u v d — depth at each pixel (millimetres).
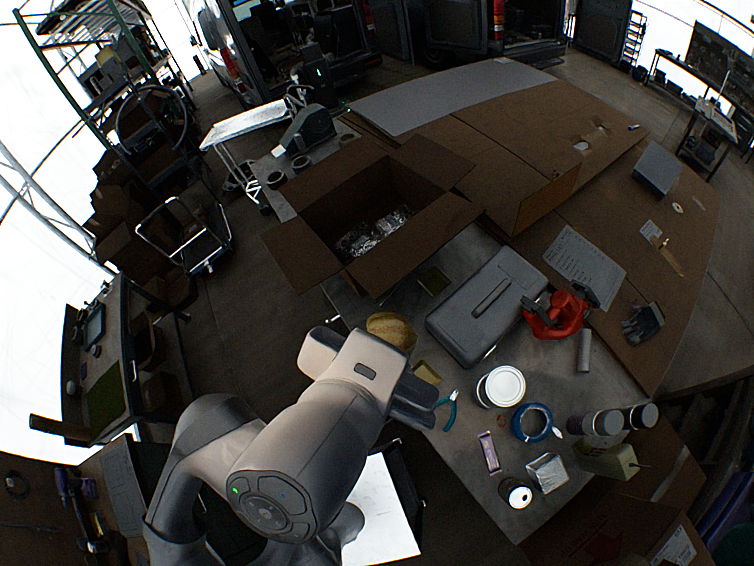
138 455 759
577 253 809
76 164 2176
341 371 257
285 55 3867
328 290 951
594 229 839
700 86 2121
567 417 593
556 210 913
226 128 1851
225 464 186
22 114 1075
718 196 736
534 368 689
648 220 799
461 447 627
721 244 1350
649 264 715
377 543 639
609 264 760
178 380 1580
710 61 1456
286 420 181
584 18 2143
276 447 151
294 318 1914
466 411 675
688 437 610
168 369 1637
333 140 1429
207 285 2240
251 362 1797
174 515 171
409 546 617
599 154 958
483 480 565
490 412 658
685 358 1108
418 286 896
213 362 1845
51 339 1146
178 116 2968
